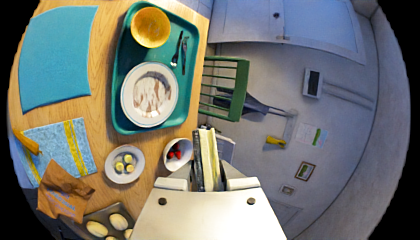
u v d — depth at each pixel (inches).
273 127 56.93
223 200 2.66
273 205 58.97
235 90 28.97
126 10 8.15
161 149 17.88
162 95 15.23
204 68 65.96
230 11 50.72
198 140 5.48
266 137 59.69
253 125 63.31
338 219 19.28
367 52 17.29
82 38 5.73
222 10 52.64
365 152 22.96
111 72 9.67
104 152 10.51
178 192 2.91
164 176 19.53
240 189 3.29
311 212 42.18
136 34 10.05
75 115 7.25
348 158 31.44
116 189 11.95
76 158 7.34
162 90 15.02
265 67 54.97
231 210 2.32
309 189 45.21
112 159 10.93
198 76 20.65
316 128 43.42
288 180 53.30
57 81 4.84
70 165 6.57
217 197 2.78
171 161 19.35
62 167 5.59
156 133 16.52
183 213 2.21
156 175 17.94
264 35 43.49
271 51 51.48
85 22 5.19
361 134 26.56
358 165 25.69
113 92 9.82
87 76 7.56
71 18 3.59
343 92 32.74
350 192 22.78
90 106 8.57
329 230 19.59
